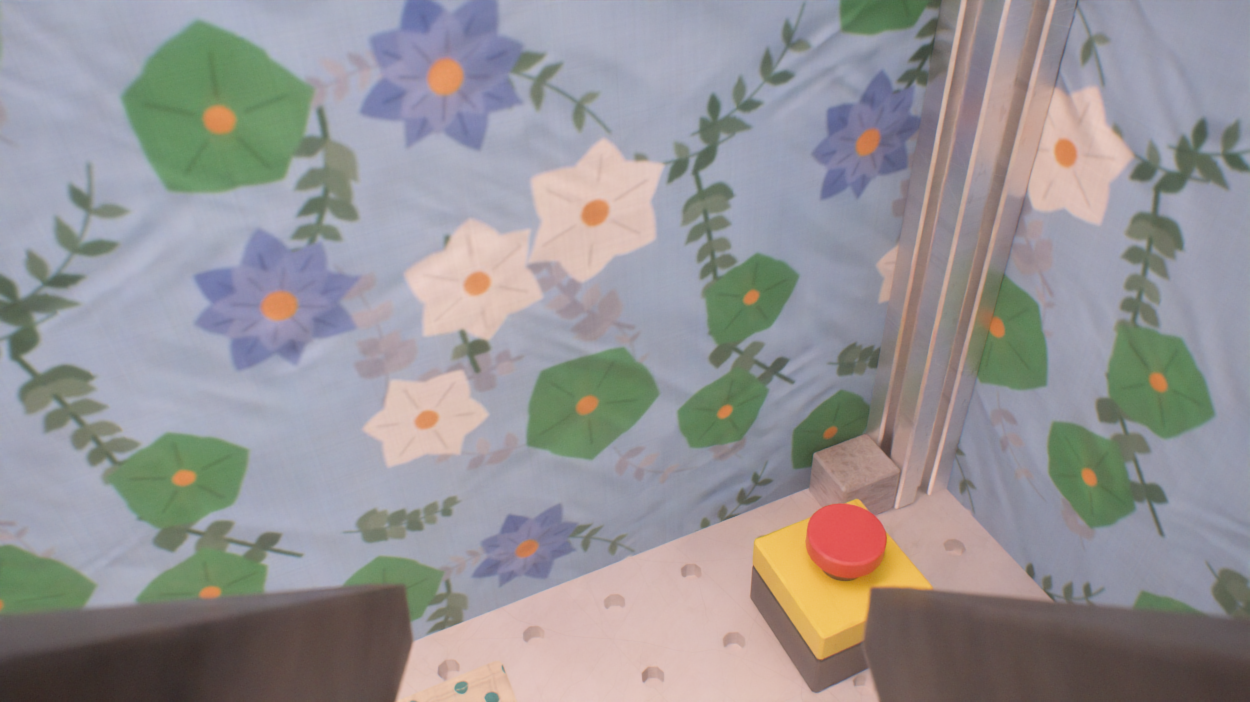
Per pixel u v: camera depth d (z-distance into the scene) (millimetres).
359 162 356
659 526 569
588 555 558
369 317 399
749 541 580
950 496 599
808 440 579
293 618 90
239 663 77
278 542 453
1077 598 517
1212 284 383
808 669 496
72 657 55
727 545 579
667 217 432
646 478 537
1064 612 83
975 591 545
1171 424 423
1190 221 383
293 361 396
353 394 419
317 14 319
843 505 497
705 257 456
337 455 436
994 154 437
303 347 394
